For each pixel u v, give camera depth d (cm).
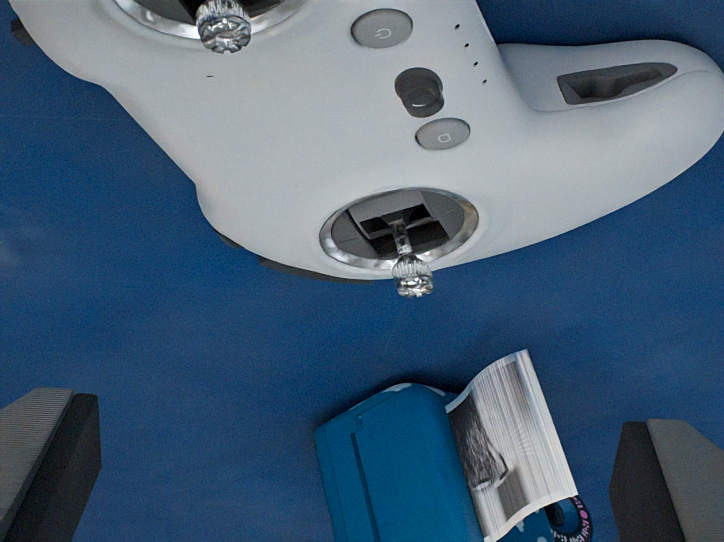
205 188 25.5
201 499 49.2
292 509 51.2
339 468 42.2
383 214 27.1
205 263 34.8
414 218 28.5
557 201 27.7
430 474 39.2
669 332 42.5
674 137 27.6
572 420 47.5
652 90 27.4
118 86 22.3
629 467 10.9
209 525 51.5
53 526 9.9
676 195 35.2
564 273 38.0
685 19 28.9
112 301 35.9
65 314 36.2
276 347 39.5
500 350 41.8
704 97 27.8
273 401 42.8
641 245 37.3
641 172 27.8
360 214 27.1
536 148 26.1
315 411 43.8
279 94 23.1
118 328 37.3
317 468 48.0
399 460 40.4
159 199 32.0
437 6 22.0
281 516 51.7
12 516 9.5
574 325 41.0
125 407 41.8
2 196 31.0
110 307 36.2
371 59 22.6
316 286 36.7
